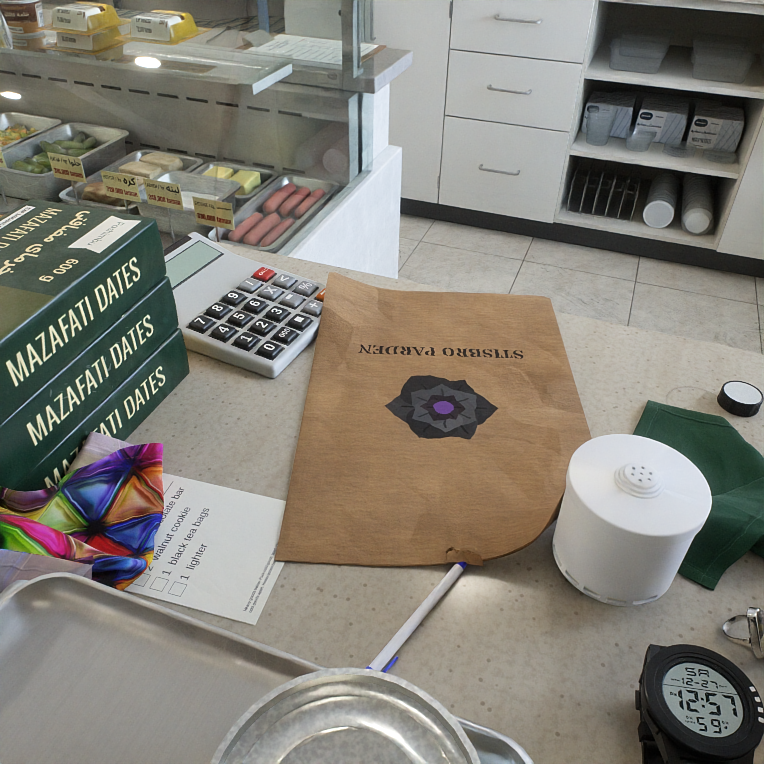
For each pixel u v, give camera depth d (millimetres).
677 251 2542
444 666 372
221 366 572
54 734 256
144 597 401
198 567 417
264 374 559
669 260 2573
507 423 522
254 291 631
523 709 354
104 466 441
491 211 2635
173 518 446
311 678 230
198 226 1225
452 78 2396
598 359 589
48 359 406
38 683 271
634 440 394
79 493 434
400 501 460
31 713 262
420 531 440
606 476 372
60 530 427
